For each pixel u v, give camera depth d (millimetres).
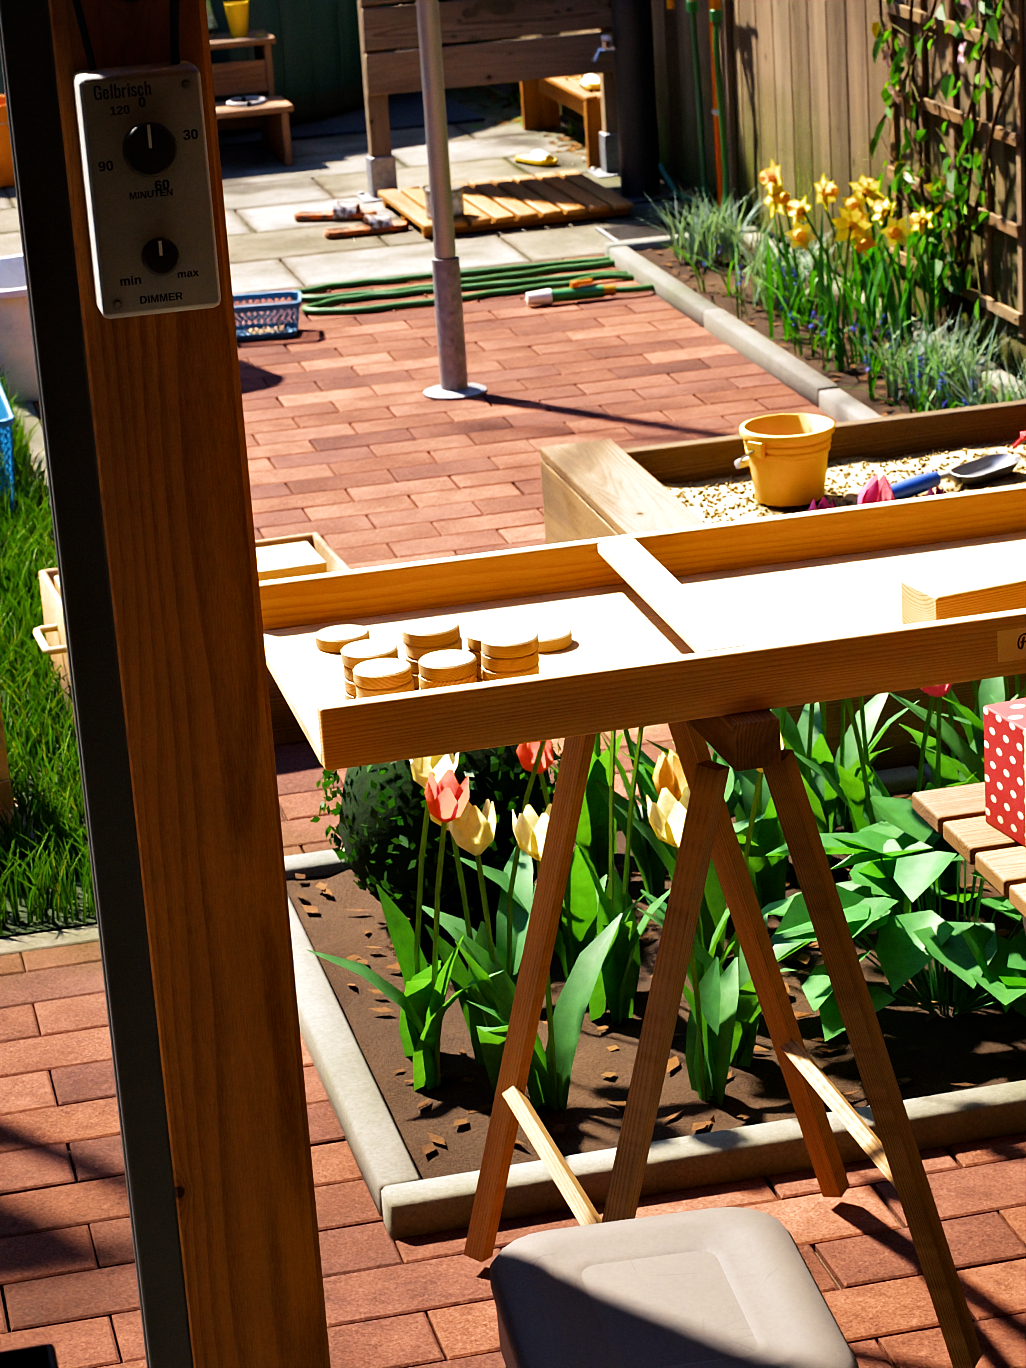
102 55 2439
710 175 9036
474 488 6485
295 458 6799
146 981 2574
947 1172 3638
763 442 5577
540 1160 3637
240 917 2665
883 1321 3340
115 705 2502
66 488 2444
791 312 7397
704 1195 3624
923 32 7232
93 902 4507
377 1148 3693
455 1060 3933
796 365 7107
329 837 4732
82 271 2482
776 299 7851
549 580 3286
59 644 5273
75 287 2402
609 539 3293
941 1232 3171
